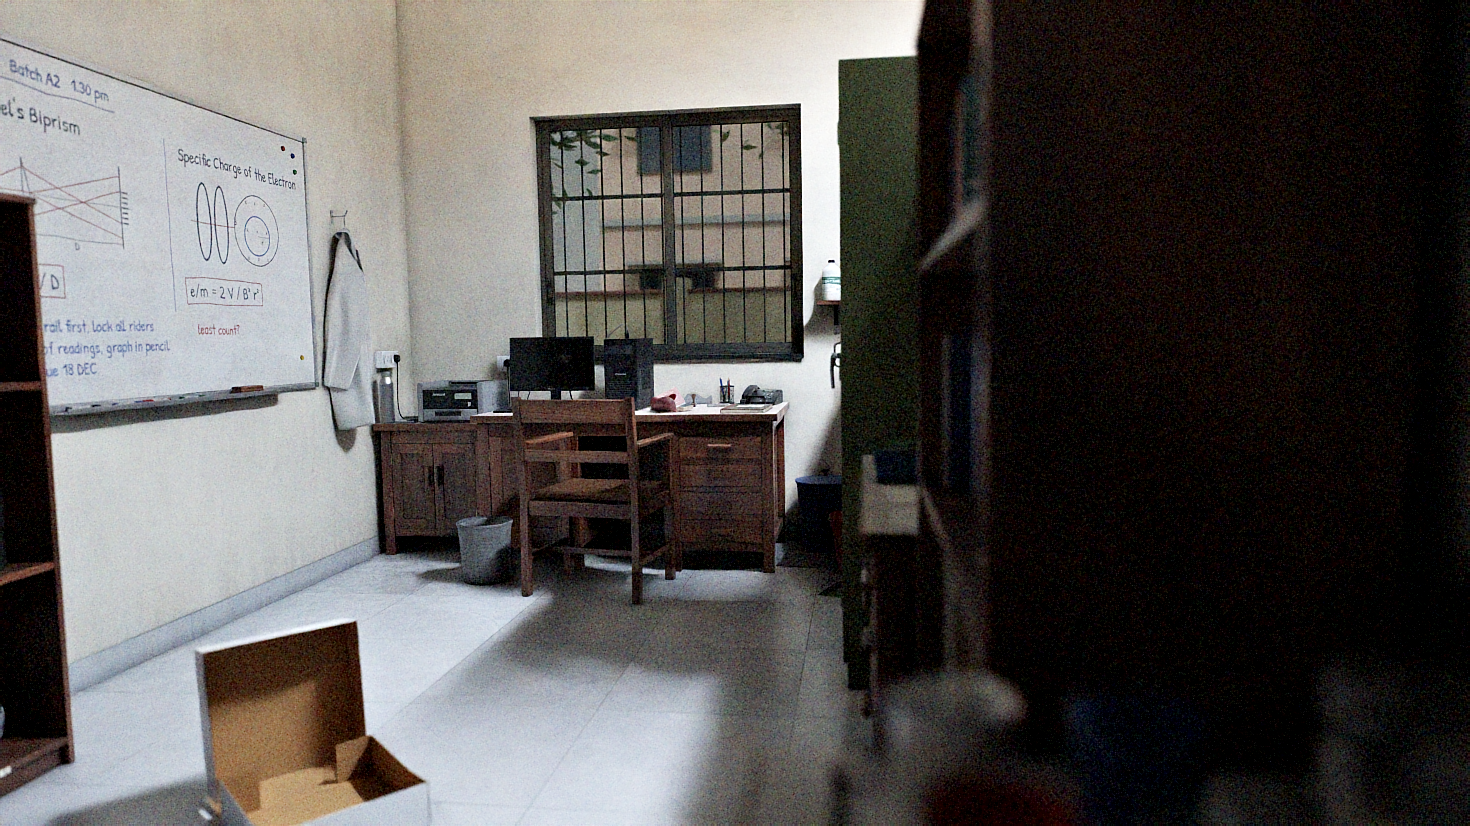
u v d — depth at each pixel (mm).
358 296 4606
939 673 1667
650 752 2580
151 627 3442
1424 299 768
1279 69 713
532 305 5319
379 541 5049
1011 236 749
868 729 2705
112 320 3255
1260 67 715
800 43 5009
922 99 1593
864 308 2897
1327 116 712
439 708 2916
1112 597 761
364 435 4923
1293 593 742
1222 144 723
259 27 4086
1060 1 730
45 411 2498
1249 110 718
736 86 5072
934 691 639
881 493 2172
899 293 2879
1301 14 708
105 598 3234
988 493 767
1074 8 729
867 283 2890
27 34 2946
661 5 5090
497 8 5211
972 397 1476
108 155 3242
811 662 3265
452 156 5312
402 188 5351
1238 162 722
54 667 2550
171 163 3539
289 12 4302
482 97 5262
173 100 3551
